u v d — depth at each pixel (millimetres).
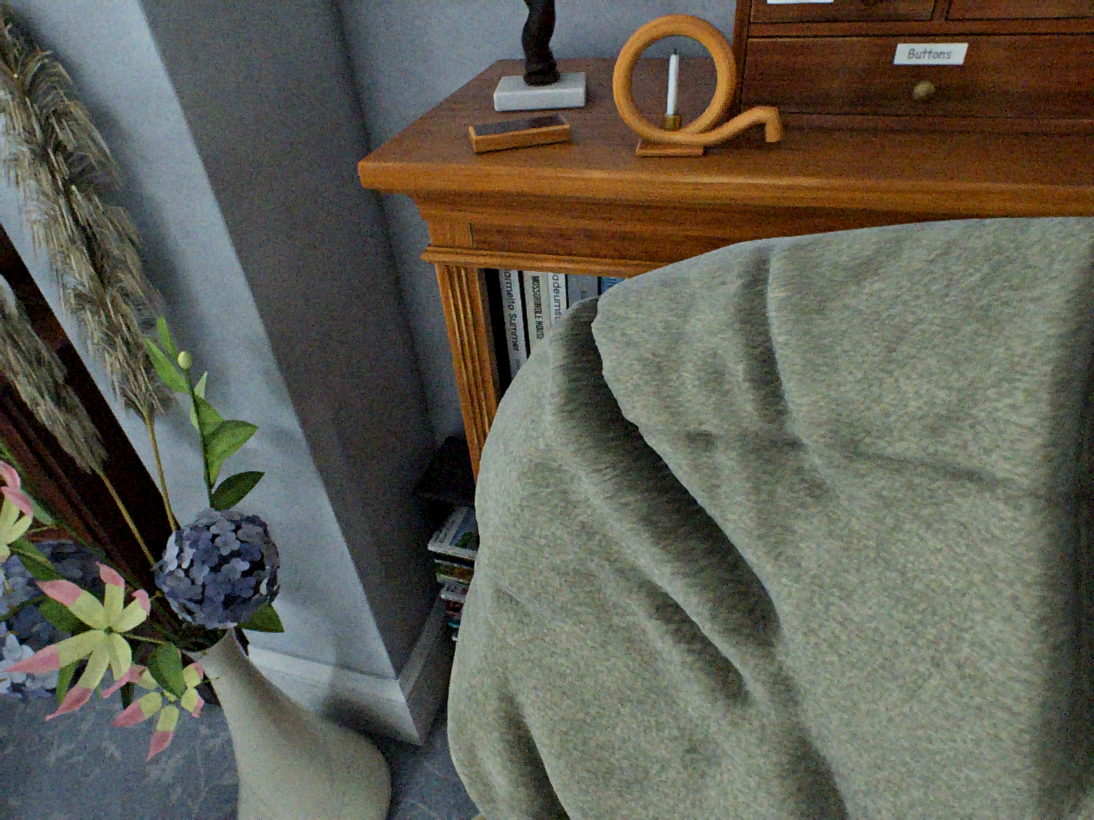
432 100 851
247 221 710
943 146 470
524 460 436
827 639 371
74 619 730
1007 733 315
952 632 332
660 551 399
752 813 422
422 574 1259
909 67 473
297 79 758
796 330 343
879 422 329
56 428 772
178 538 693
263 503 974
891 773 374
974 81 467
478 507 507
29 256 788
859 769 388
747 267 371
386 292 1004
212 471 790
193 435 918
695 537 405
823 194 447
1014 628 303
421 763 1282
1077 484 308
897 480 335
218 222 680
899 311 330
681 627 427
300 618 1164
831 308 342
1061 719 311
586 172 483
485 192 513
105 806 1261
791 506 371
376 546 1073
